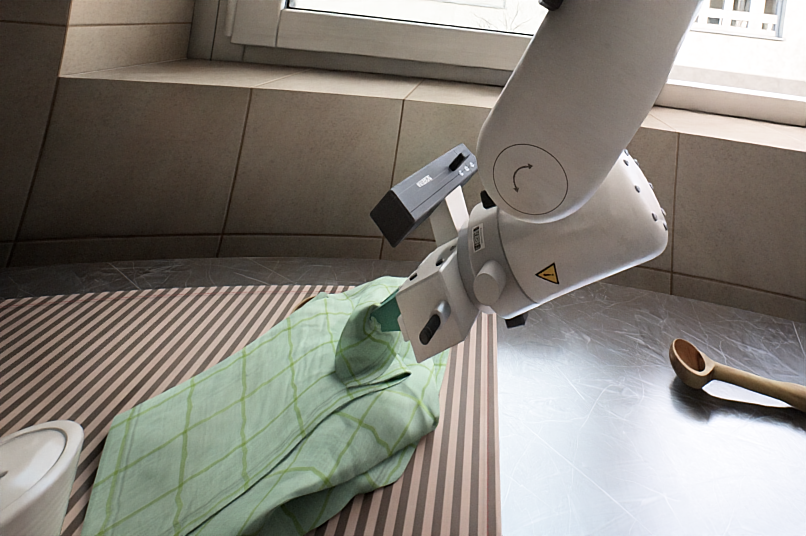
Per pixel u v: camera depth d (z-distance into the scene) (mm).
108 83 637
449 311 306
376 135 649
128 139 638
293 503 308
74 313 464
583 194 239
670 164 665
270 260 537
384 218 314
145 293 486
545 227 301
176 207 640
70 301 479
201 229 641
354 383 358
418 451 346
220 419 354
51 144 635
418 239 652
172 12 796
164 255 640
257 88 643
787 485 378
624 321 499
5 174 634
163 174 639
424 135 651
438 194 344
